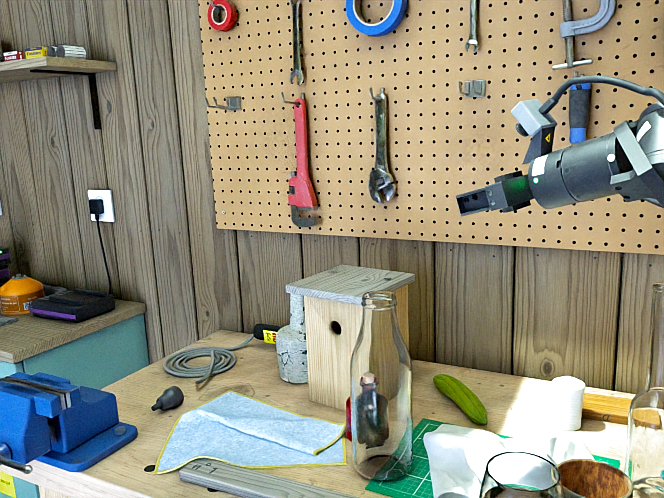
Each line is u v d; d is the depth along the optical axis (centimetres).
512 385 112.3
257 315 144.6
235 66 129.8
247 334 145.4
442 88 109.9
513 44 102.6
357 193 122.4
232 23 125.7
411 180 116.4
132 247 159.5
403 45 111.6
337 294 96.8
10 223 182.2
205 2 129.9
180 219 149.6
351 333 100.5
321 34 118.8
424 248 120.7
